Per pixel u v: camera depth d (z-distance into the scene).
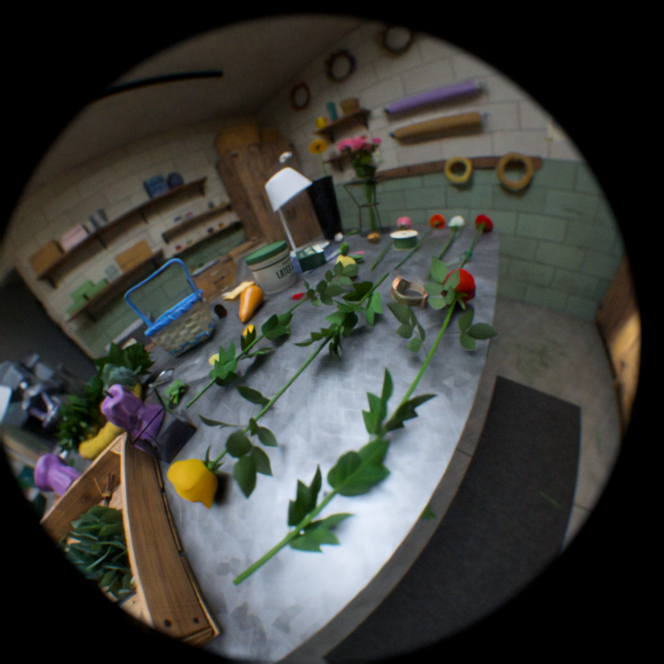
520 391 0.808
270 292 0.590
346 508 0.151
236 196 1.799
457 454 0.760
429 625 0.265
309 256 0.616
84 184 0.873
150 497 0.169
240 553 0.134
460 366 0.220
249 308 0.503
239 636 0.066
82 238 0.958
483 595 0.272
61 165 0.598
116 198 1.142
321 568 0.113
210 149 1.538
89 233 1.035
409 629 0.277
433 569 0.436
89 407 0.353
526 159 0.594
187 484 0.160
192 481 0.164
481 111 0.604
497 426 0.753
